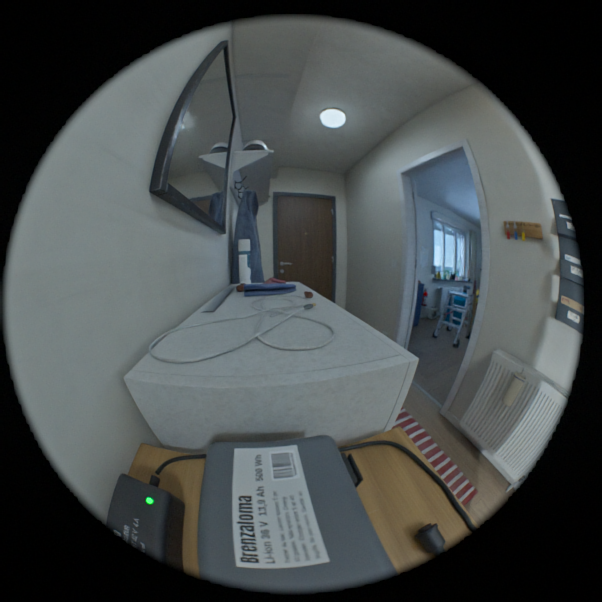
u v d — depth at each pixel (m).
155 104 0.088
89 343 0.097
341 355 0.208
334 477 0.084
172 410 0.148
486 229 0.584
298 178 2.319
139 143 0.115
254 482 0.080
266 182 1.230
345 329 0.290
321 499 0.067
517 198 0.264
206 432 0.161
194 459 0.137
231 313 0.384
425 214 2.770
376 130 1.147
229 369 0.179
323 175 2.356
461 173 1.288
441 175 1.603
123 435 0.105
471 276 3.269
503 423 0.310
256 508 0.059
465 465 0.398
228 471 0.086
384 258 1.798
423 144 0.826
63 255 0.058
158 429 0.152
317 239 2.578
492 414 0.420
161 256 0.264
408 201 1.311
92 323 0.105
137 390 0.136
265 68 0.293
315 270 2.684
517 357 0.395
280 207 2.382
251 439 0.172
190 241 0.398
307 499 0.067
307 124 1.221
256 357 0.206
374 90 0.571
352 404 0.180
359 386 0.174
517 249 0.386
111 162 0.083
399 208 1.415
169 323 0.295
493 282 0.609
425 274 3.071
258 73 0.327
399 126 0.961
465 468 0.377
